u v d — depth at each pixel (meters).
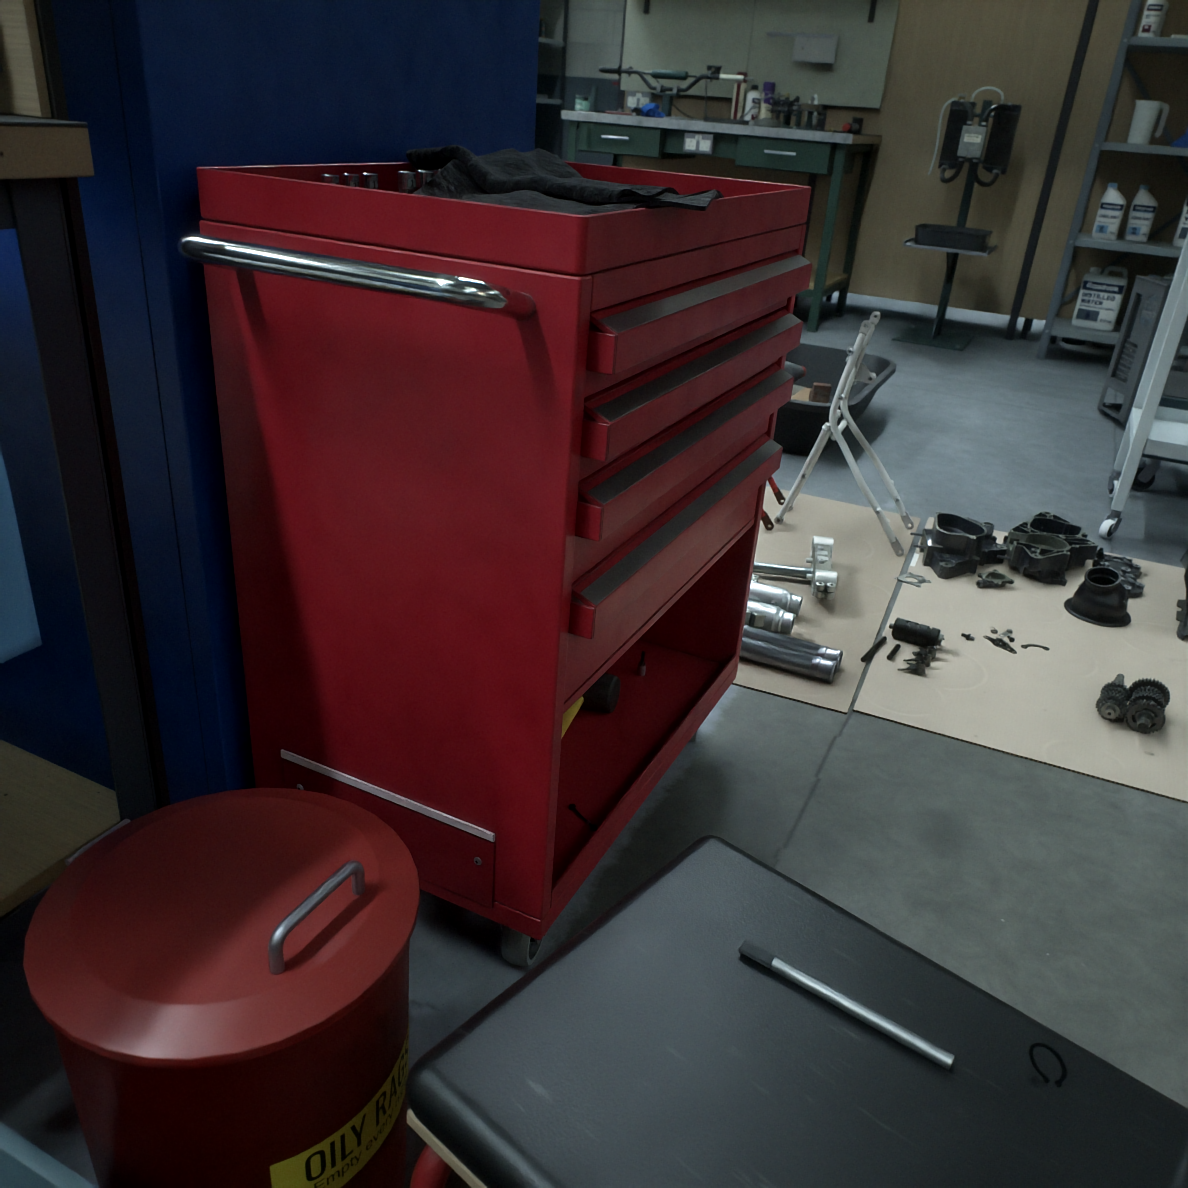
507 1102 0.584
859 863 1.420
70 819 1.063
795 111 4.714
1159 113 4.525
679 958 0.692
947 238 4.581
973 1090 0.613
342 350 0.905
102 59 0.896
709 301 0.988
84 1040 0.656
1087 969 1.269
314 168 1.034
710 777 1.579
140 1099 0.681
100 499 0.929
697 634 1.601
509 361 0.832
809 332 4.951
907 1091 0.609
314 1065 0.708
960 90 4.834
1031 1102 0.609
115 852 0.795
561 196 1.027
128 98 0.900
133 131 0.911
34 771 1.130
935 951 1.278
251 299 0.930
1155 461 2.987
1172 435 2.714
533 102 1.453
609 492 0.899
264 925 0.730
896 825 1.503
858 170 5.166
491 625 0.948
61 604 1.240
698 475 1.183
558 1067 0.607
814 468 3.020
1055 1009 1.207
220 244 0.816
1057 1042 0.650
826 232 4.758
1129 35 4.145
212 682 1.164
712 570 1.546
